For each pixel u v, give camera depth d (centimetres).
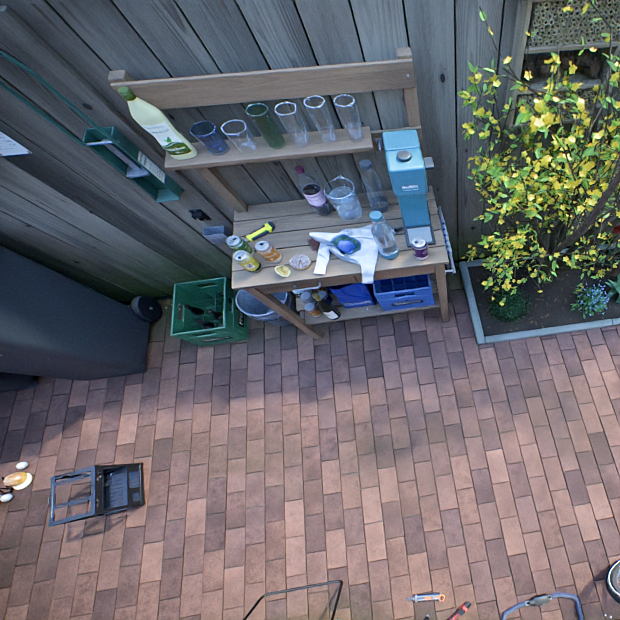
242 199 165.6
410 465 205.4
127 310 213.6
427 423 214.1
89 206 155.7
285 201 167.1
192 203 159.6
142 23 97.7
